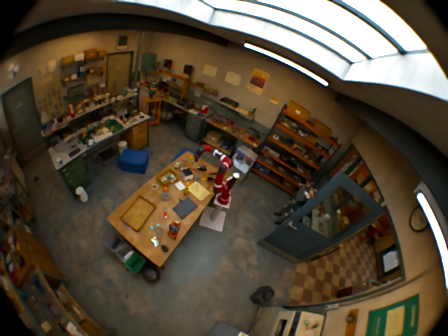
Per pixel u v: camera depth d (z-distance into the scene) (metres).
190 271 2.011
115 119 2.598
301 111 2.848
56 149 1.452
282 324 1.231
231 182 2.056
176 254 2.131
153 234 1.541
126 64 3.400
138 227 1.512
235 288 2.012
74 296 0.855
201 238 2.485
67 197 1.811
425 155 0.391
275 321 1.291
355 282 2.475
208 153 4.170
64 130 2.483
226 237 2.655
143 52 3.583
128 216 1.546
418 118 0.325
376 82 0.484
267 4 0.654
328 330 0.853
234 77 3.411
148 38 3.327
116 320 0.986
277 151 3.666
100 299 1.092
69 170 1.613
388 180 1.409
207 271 2.099
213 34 2.296
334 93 2.641
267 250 2.700
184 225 1.772
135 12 0.777
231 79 3.468
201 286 1.889
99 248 1.626
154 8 0.685
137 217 1.590
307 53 1.090
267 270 2.391
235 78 3.416
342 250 3.193
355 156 3.102
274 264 2.514
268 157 3.846
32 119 1.323
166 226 1.674
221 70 3.428
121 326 0.953
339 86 1.619
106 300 1.135
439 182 0.251
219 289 1.934
